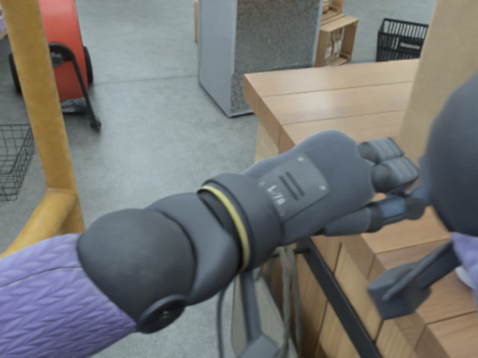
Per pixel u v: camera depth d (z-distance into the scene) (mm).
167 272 253
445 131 151
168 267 254
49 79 1155
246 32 2244
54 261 241
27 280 228
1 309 218
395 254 460
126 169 2095
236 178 298
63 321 226
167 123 2426
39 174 2037
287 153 327
